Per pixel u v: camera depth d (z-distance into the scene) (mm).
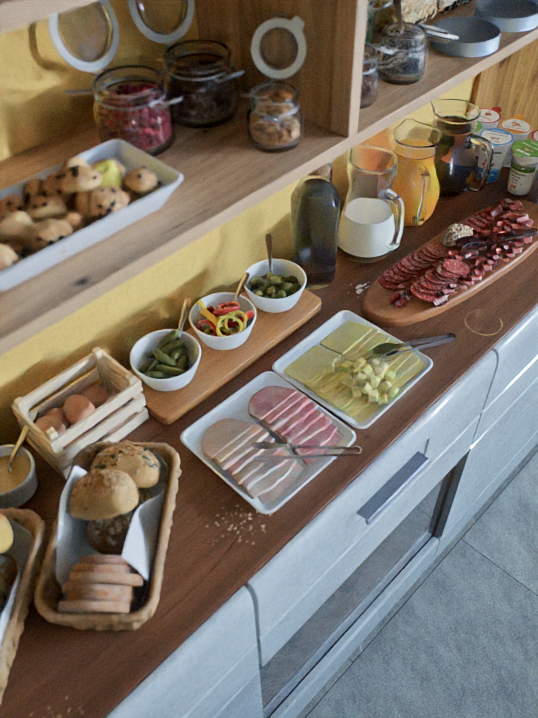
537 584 1751
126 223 748
